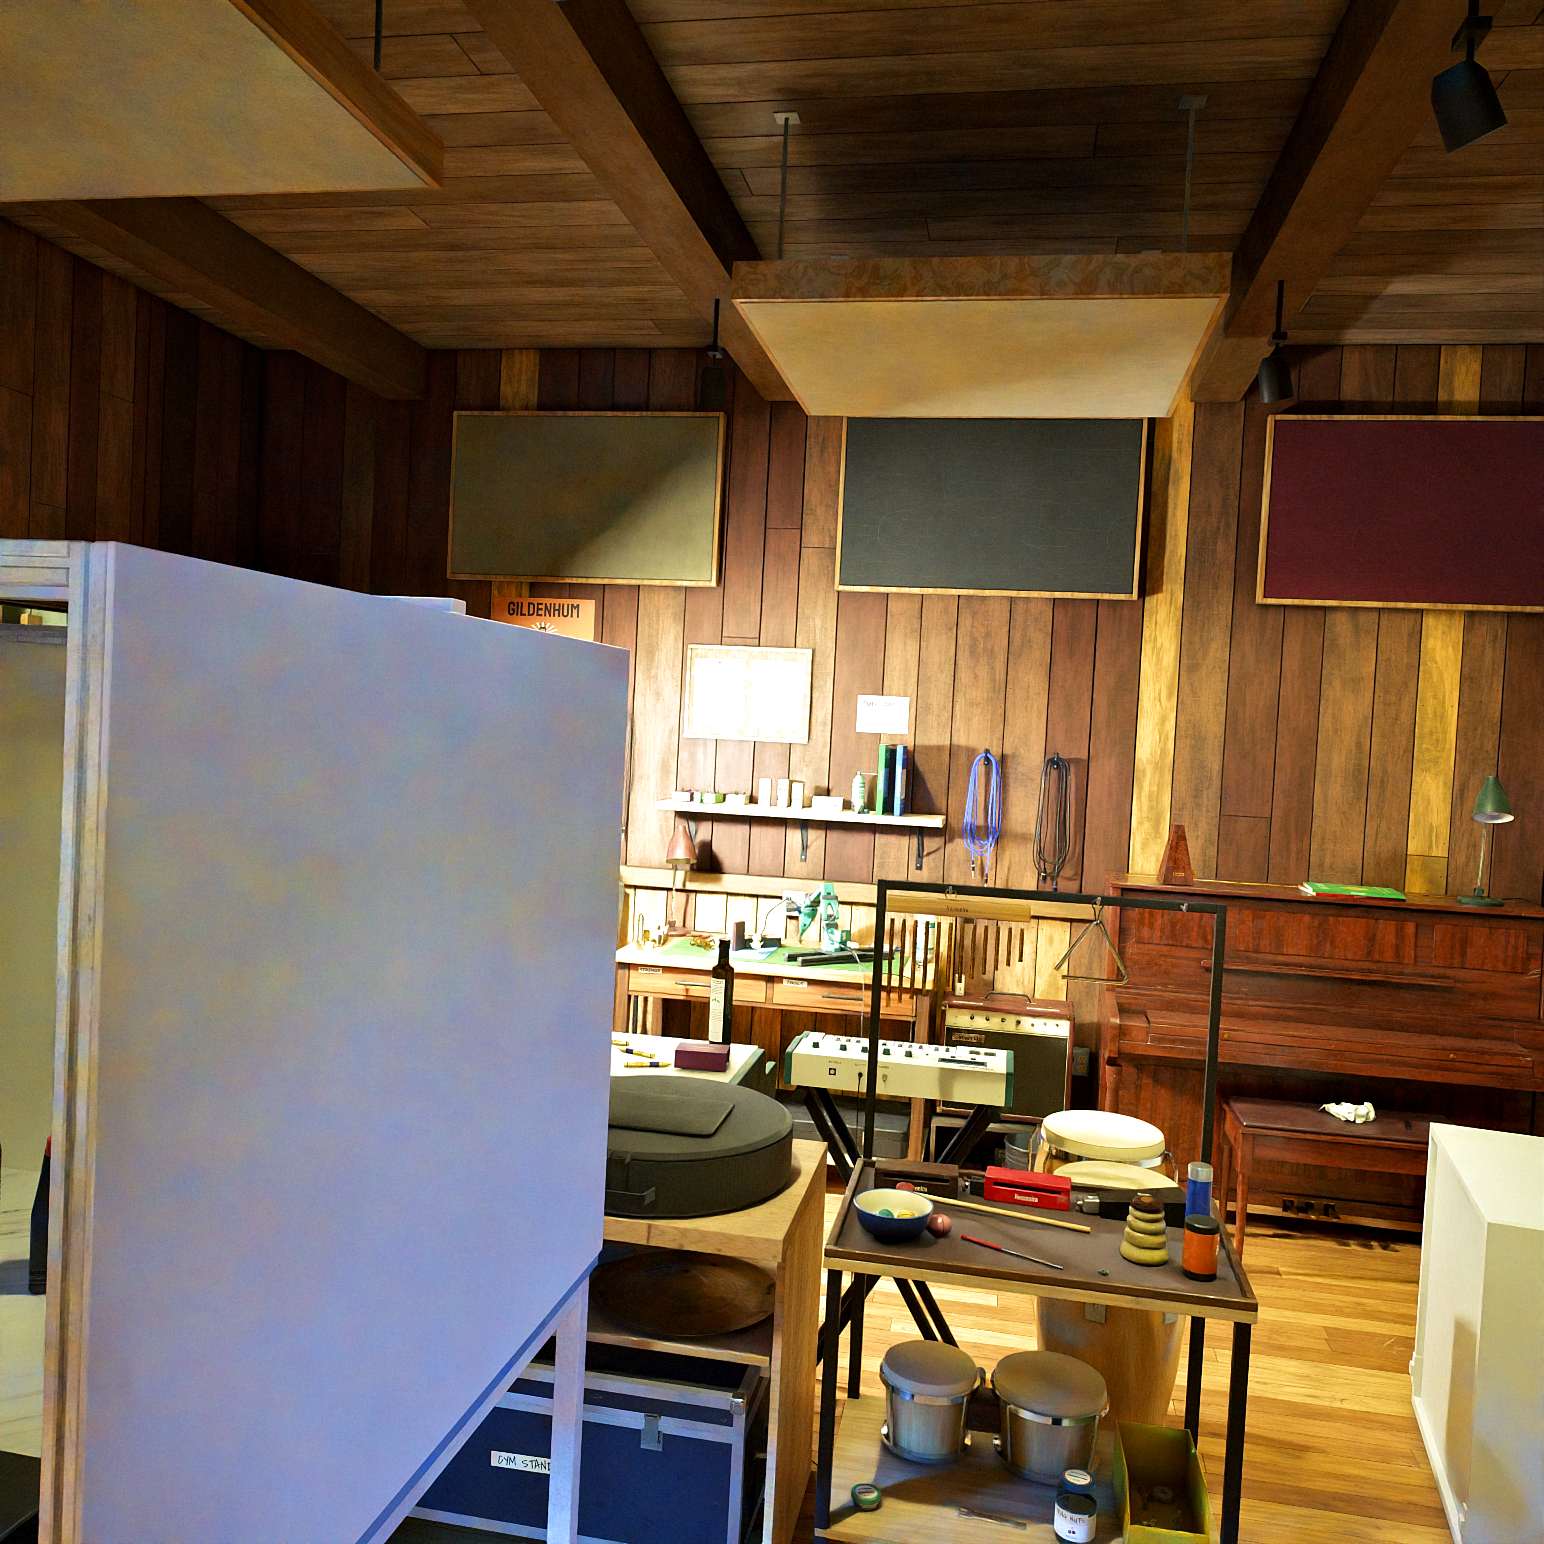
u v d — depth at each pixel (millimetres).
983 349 3539
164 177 2638
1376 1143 4178
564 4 2462
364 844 1225
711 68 3075
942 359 3654
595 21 2632
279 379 5767
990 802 5154
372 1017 1259
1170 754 5084
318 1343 1194
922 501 5190
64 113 2366
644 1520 2519
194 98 2280
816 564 5331
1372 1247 4544
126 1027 912
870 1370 3498
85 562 882
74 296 4632
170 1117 965
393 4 2863
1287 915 4625
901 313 3267
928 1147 5187
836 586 5261
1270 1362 3658
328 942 1171
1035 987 5202
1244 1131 4244
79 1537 897
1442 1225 3299
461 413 5549
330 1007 1181
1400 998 4557
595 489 5447
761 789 5238
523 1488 2565
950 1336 3350
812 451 5324
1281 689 4999
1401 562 4858
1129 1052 4492
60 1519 908
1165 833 5095
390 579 5690
